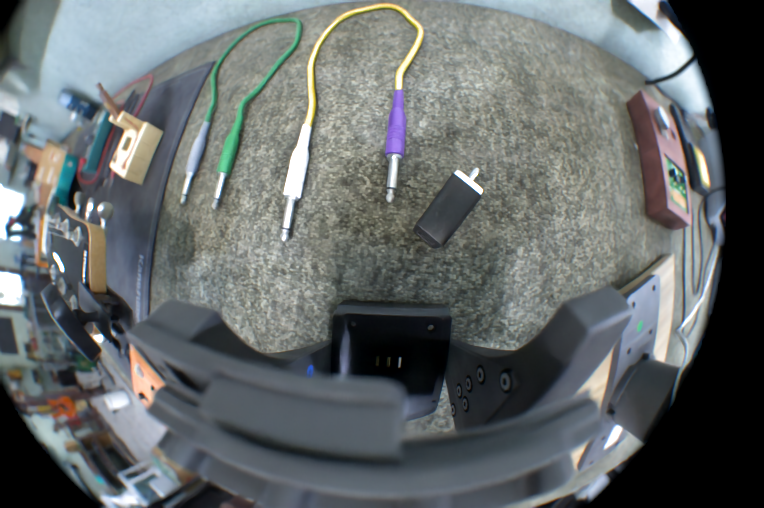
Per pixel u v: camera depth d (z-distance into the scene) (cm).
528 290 11.9
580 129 12.5
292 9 23.8
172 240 19.9
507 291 12.3
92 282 8.7
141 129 21.0
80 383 147.9
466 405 6.5
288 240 16.7
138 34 23.3
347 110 17.9
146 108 27.9
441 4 18.6
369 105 17.5
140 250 20.8
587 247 10.9
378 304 12.9
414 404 9.5
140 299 19.5
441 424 11.0
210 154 20.7
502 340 11.6
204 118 22.4
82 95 36.7
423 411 9.8
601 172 11.4
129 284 20.6
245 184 18.7
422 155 15.7
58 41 13.6
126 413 110.3
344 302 13.3
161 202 21.3
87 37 18.0
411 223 14.9
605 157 11.3
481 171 14.4
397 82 16.2
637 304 6.2
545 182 12.9
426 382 9.7
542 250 12.1
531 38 15.2
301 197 17.2
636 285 7.1
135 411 107.5
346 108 18.0
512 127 14.3
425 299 13.7
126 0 15.1
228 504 36.4
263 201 17.9
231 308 16.7
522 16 15.9
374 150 16.6
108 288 10.0
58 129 58.2
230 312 16.7
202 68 25.1
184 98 24.4
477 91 15.6
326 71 19.4
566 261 11.4
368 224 15.6
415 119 16.4
